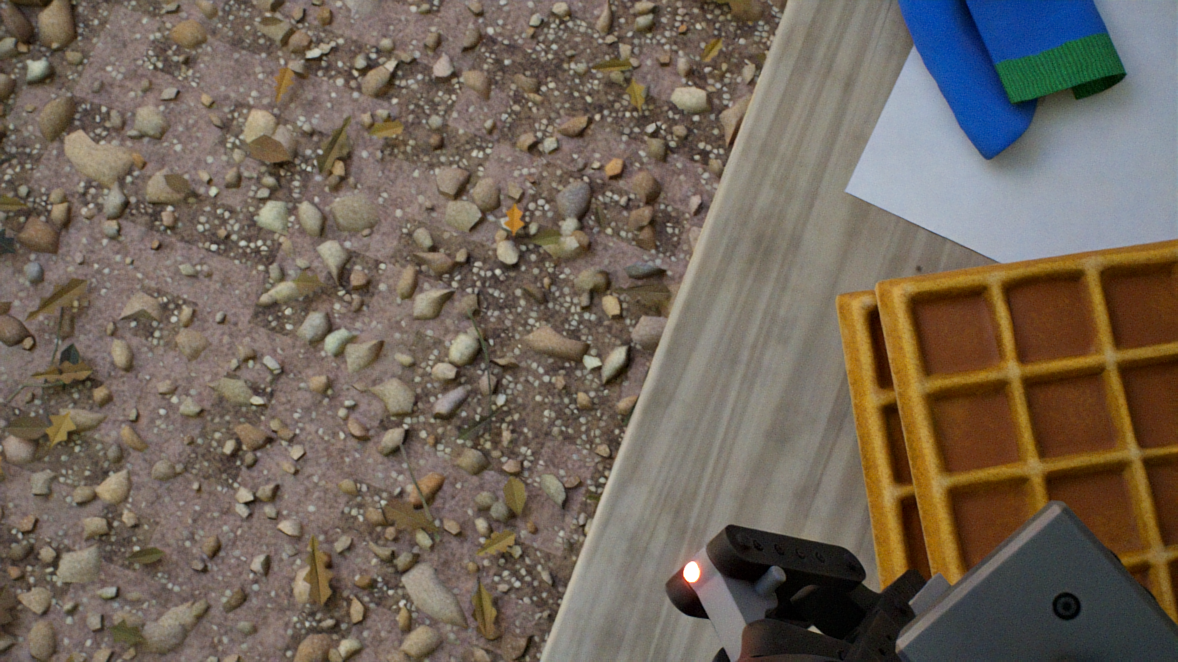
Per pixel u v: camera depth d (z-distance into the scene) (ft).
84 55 5.481
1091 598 1.029
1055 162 2.369
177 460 5.133
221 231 5.301
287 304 5.264
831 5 2.427
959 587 1.052
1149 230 2.346
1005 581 1.041
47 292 5.267
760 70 5.488
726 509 2.243
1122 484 2.118
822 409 2.279
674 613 2.208
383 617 5.025
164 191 5.331
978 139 2.336
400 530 5.093
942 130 2.379
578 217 5.343
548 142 5.398
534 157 5.402
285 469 5.119
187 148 5.388
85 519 5.064
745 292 2.318
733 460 2.260
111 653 4.973
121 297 5.259
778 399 2.281
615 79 5.460
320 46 5.470
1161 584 2.072
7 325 5.204
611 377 5.210
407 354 5.235
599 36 5.507
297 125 5.419
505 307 5.281
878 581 2.222
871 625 1.463
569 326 5.272
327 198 5.356
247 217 5.335
